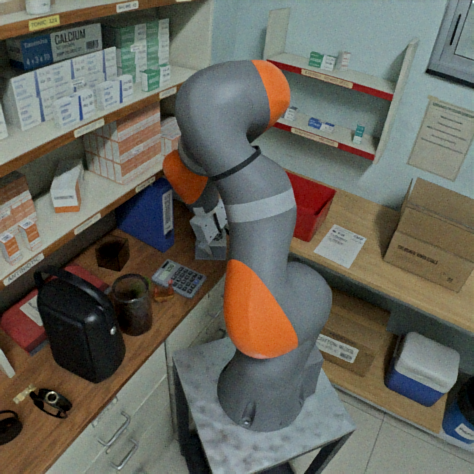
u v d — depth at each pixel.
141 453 1.273
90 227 1.257
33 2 0.608
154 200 1.165
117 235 1.335
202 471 1.428
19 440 0.779
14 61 0.742
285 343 0.722
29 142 0.738
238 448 0.907
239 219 0.702
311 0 1.377
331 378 1.766
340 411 1.002
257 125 0.686
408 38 1.280
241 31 1.591
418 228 1.247
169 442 1.517
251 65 0.651
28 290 1.106
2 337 0.976
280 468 1.370
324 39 1.438
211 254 1.251
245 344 0.719
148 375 1.075
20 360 0.932
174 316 1.096
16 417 0.769
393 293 1.284
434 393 1.596
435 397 1.608
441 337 1.903
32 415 0.828
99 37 0.856
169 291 1.101
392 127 1.479
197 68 1.152
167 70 1.016
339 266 1.351
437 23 1.202
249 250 0.701
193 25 1.077
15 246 0.789
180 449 1.569
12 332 0.968
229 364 0.991
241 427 0.950
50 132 0.776
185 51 1.140
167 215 1.215
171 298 1.110
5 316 1.003
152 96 0.974
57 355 0.889
